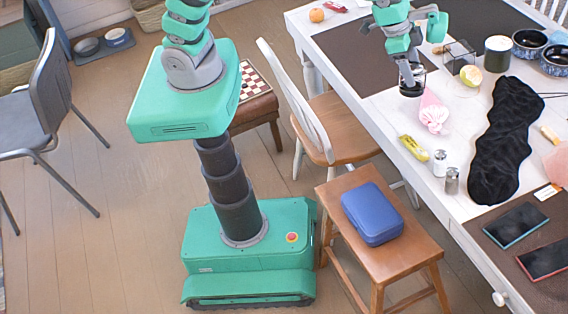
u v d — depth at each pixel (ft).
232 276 6.936
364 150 6.713
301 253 6.645
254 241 6.804
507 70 5.848
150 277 7.675
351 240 5.842
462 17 6.683
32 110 8.398
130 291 7.560
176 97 5.056
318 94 8.268
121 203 8.814
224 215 6.448
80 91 11.350
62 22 12.749
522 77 5.729
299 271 6.825
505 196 4.593
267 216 7.087
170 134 5.008
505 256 4.254
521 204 4.540
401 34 3.970
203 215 7.282
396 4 3.825
